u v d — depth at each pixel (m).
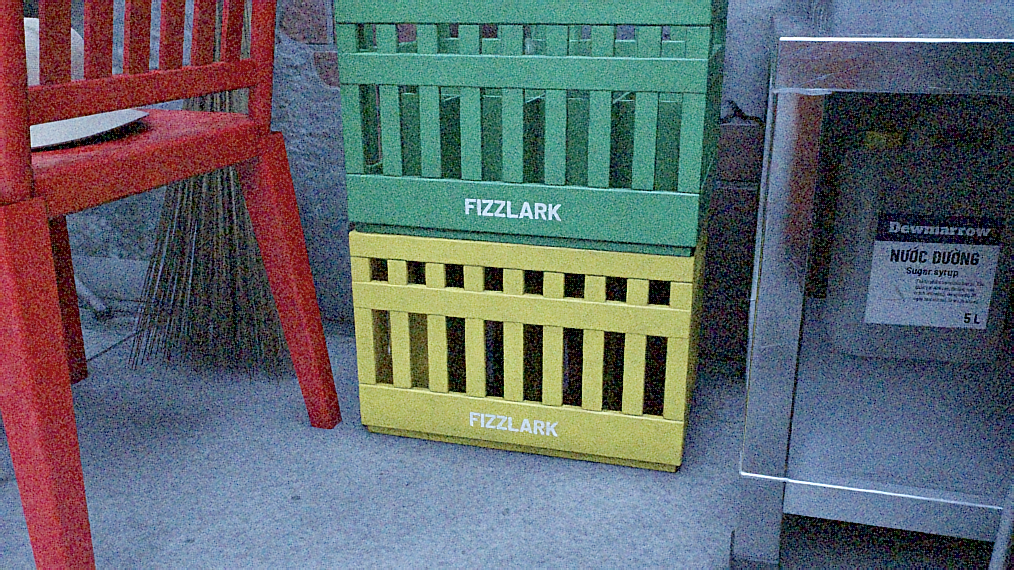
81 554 0.745
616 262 0.950
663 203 0.909
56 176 0.715
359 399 1.204
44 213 0.703
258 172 0.987
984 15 0.676
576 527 0.916
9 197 0.681
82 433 1.116
